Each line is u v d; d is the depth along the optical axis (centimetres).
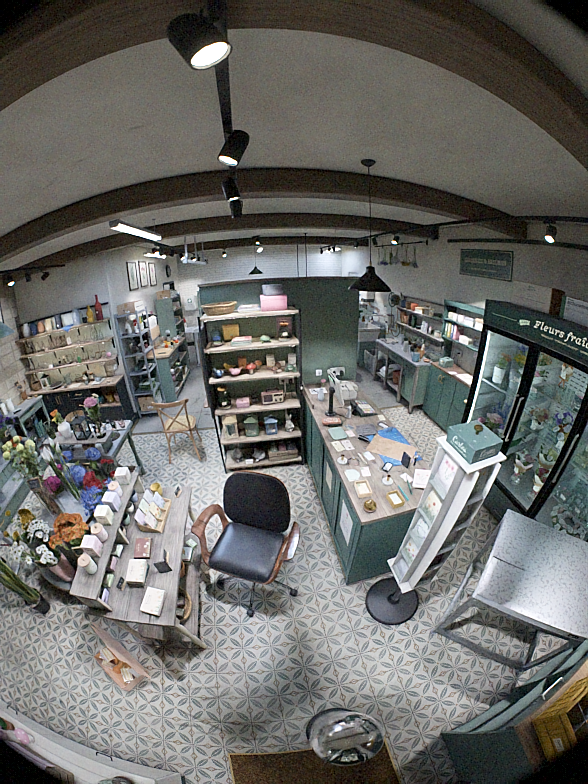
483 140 75.9
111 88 38.9
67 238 221.9
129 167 110.0
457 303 311.4
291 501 266.6
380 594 162.9
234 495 172.4
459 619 129.2
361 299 639.7
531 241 192.3
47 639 88.1
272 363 286.2
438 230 348.4
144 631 115.8
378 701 85.1
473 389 246.7
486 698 60.3
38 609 103.6
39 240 136.3
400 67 42.3
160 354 457.3
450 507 96.6
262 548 157.0
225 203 242.4
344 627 143.2
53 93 25.9
